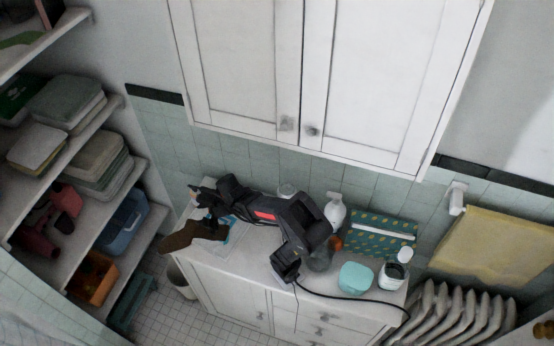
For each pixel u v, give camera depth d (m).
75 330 1.178
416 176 0.799
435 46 0.555
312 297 1.063
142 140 1.424
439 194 1.045
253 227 1.235
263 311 1.369
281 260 0.989
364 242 1.091
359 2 0.554
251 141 1.176
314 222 0.796
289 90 0.746
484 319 1.184
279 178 1.277
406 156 0.764
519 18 0.595
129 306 1.723
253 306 1.383
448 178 0.983
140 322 1.793
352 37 0.609
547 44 0.604
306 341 1.530
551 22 0.569
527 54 0.640
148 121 1.298
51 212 1.289
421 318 1.280
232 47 0.718
